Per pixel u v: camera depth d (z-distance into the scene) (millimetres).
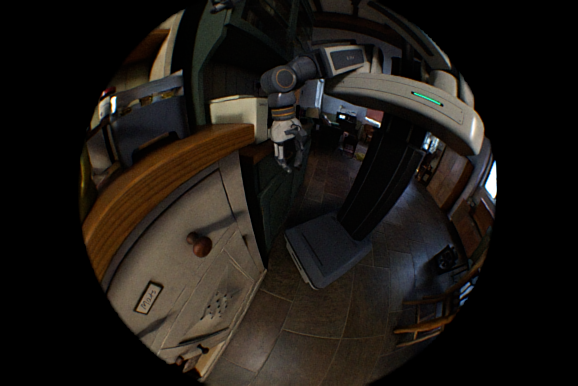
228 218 220
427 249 758
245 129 160
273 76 166
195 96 245
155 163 60
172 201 100
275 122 264
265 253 763
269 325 440
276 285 667
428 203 1543
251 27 131
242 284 392
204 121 314
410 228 1056
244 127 157
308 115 2027
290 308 547
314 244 677
